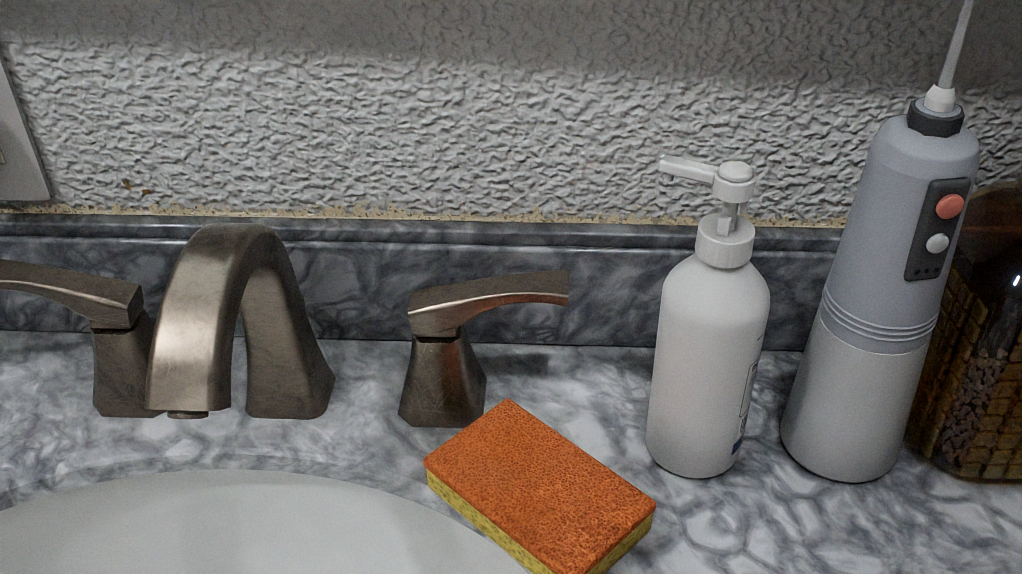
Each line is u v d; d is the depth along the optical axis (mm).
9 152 608
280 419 615
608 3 531
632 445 593
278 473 615
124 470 596
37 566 618
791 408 573
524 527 510
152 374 443
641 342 662
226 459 598
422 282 638
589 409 619
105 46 563
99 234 635
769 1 526
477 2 535
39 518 604
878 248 474
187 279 462
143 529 636
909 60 543
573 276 628
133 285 593
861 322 500
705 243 485
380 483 585
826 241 609
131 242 630
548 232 617
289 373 597
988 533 536
